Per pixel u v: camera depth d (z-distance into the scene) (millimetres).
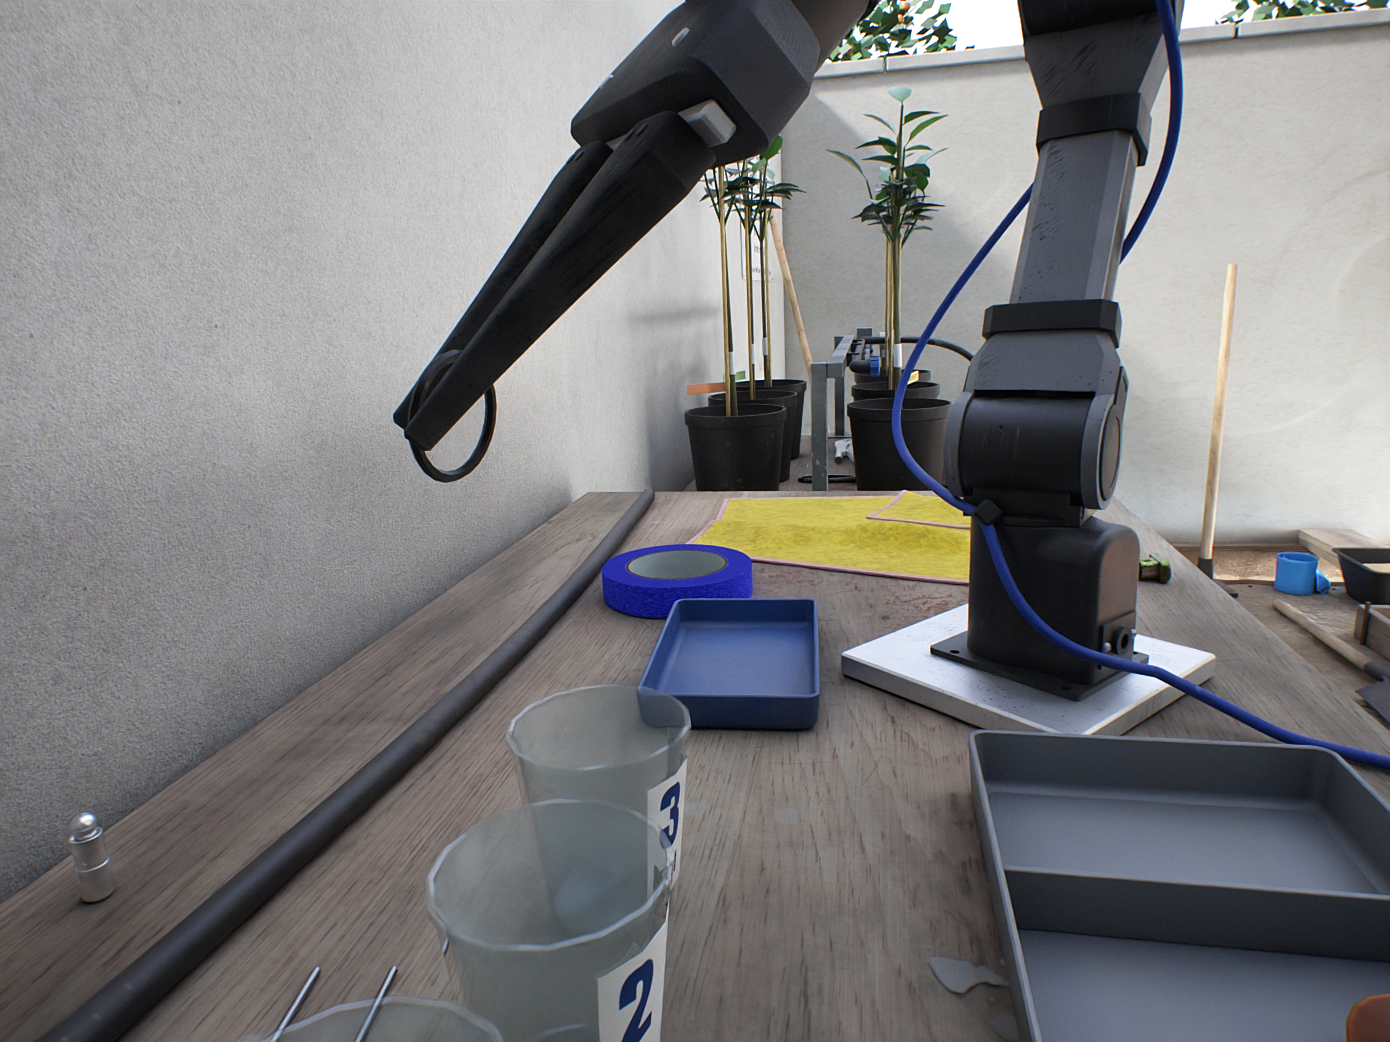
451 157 808
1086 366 482
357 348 662
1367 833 350
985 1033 282
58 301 419
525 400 982
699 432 1465
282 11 577
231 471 532
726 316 1457
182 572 495
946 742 464
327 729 511
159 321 478
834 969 312
